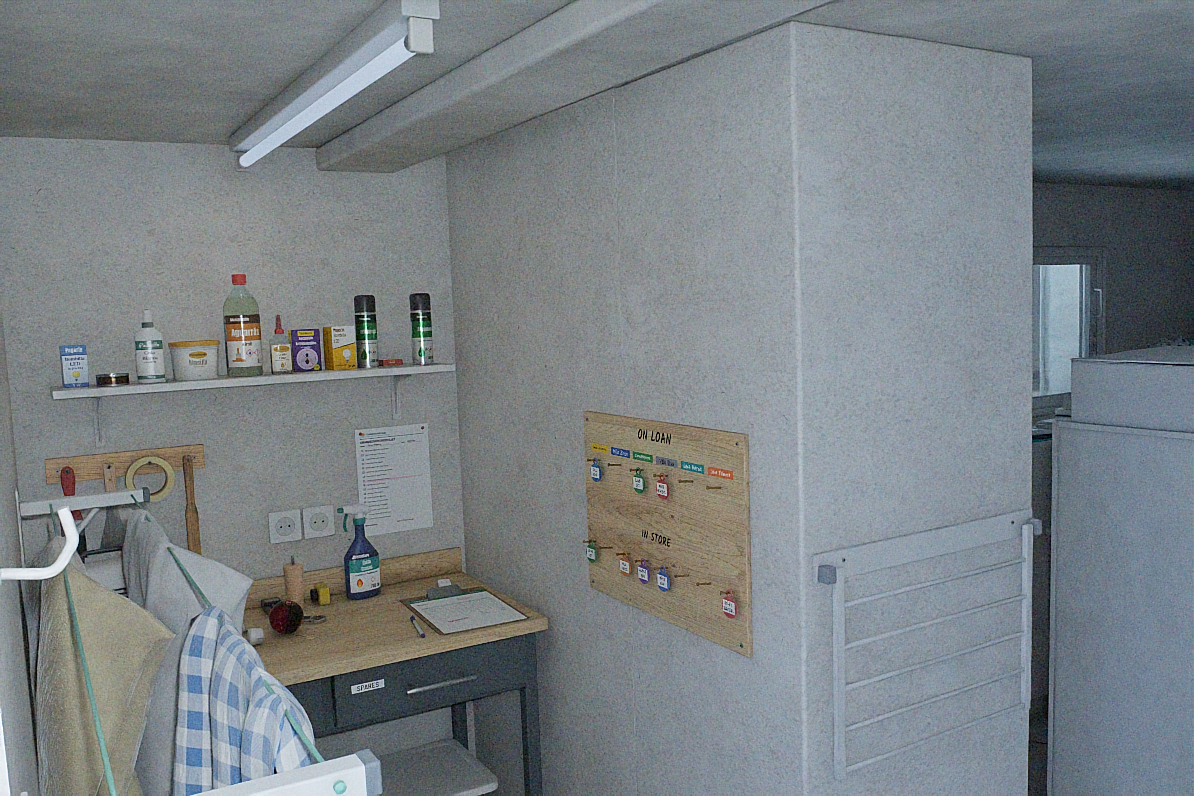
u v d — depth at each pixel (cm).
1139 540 273.0
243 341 241.9
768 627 173.4
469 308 274.1
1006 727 194.7
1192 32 171.1
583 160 215.0
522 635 241.2
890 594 171.1
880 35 166.1
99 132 226.6
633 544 207.4
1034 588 369.2
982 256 182.2
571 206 221.1
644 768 213.3
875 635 174.4
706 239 179.9
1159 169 377.0
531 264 240.0
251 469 259.0
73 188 234.0
